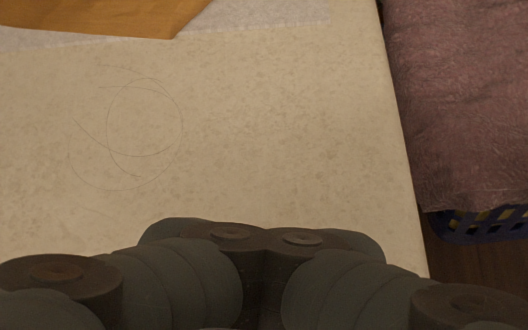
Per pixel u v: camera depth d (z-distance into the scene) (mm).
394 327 99
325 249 117
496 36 771
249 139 384
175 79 403
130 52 413
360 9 415
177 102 396
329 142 380
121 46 415
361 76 396
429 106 744
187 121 391
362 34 408
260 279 118
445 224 1081
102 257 106
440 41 774
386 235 356
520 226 1144
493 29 779
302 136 383
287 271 116
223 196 371
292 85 396
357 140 380
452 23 789
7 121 398
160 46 413
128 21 399
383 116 385
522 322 92
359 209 363
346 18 413
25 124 397
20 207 375
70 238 366
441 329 91
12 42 416
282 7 414
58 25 406
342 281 108
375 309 102
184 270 107
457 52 771
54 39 415
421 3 799
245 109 392
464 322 91
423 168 738
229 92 397
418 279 107
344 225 360
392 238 355
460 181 711
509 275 1117
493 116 733
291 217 364
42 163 386
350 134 381
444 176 722
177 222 128
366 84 394
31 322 80
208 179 375
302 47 406
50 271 96
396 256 351
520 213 991
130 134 390
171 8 399
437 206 764
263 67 402
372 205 364
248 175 375
